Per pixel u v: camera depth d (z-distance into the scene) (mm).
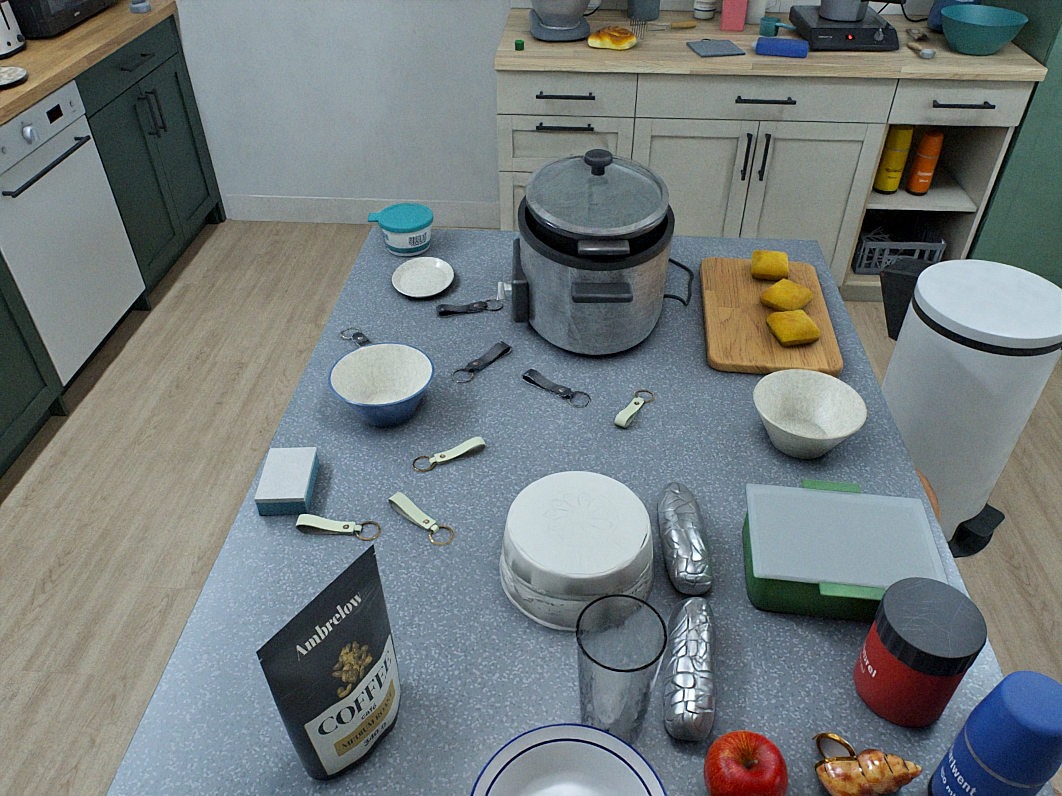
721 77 2598
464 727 824
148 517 2281
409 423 1189
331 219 3651
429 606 939
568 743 770
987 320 1808
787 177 2801
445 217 3611
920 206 2864
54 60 2532
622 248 1158
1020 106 2599
